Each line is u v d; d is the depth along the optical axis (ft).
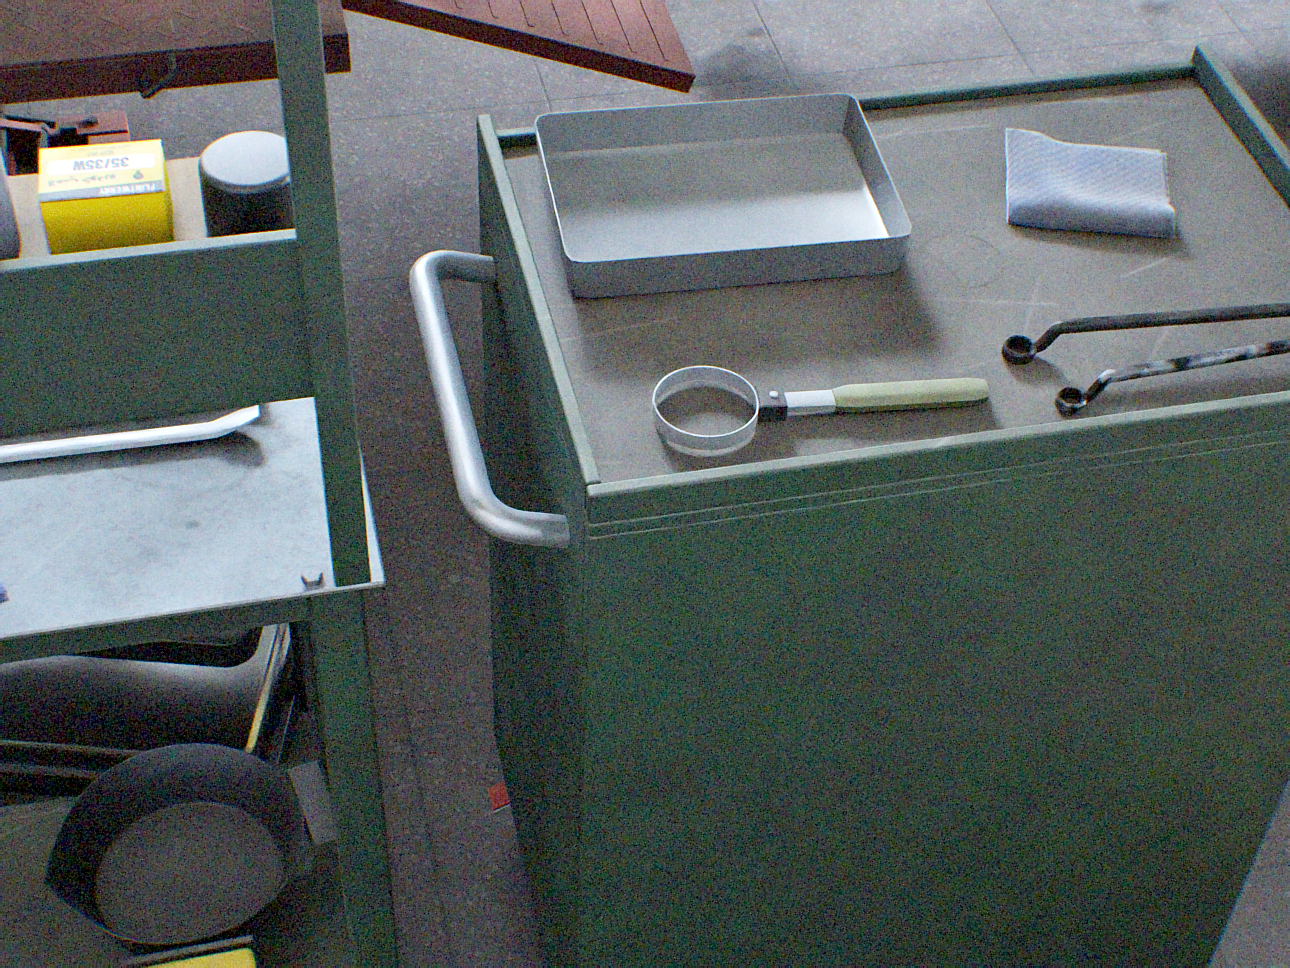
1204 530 4.917
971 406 4.717
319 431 4.329
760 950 5.832
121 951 6.527
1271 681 5.451
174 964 6.094
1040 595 4.951
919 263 5.086
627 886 5.441
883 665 5.007
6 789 7.412
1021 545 4.798
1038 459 4.593
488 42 8.691
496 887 7.218
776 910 5.699
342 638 4.879
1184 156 5.456
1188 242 5.190
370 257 9.699
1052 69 11.073
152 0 8.210
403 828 7.381
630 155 5.355
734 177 5.304
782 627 4.811
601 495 4.354
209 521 4.815
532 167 5.309
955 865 5.747
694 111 5.329
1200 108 5.621
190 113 10.475
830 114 5.409
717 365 4.784
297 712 7.693
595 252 5.060
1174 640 5.214
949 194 5.295
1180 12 11.538
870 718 5.152
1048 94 5.641
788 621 4.800
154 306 4.047
